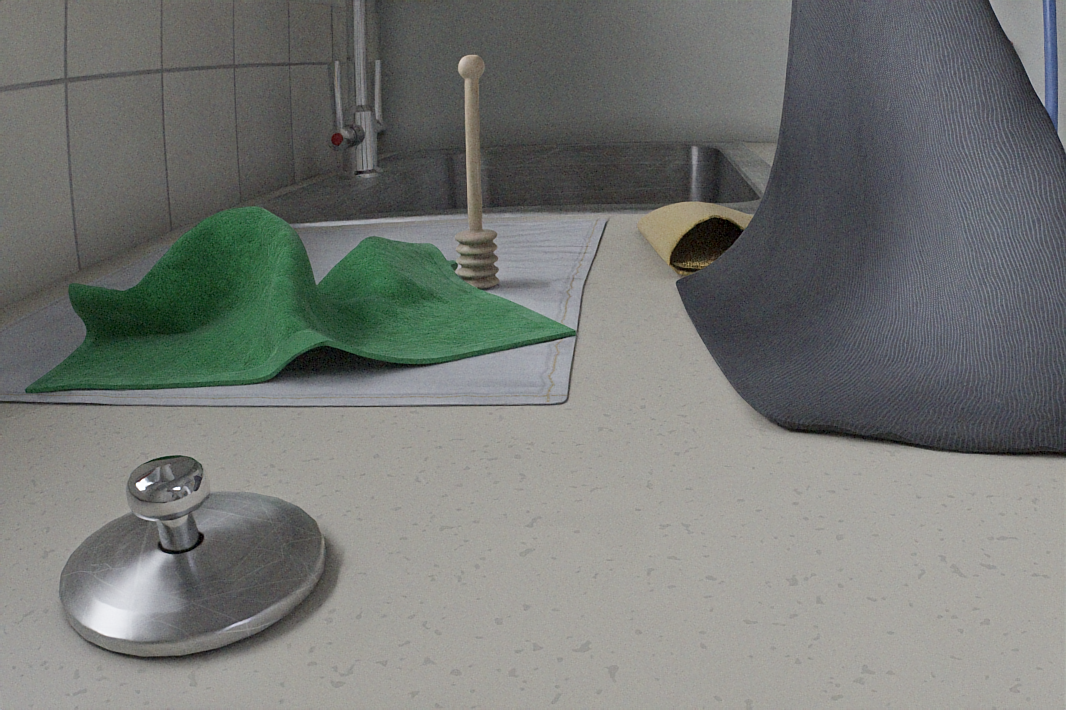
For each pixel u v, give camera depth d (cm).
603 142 124.4
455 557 18.8
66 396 28.4
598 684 14.7
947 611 16.2
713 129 129.2
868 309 31.4
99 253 57.4
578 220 59.5
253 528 18.2
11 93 43.5
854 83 31.7
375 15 122.2
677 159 122.1
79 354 32.7
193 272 33.3
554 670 15.1
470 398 27.8
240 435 25.3
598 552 19.0
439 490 21.9
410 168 100.6
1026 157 24.9
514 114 129.5
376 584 17.7
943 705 13.5
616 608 16.9
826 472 22.4
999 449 22.8
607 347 32.8
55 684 13.3
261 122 86.3
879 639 15.5
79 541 18.6
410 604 17.0
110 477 22.2
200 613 15.1
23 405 28.0
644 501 21.2
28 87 45.3
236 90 79.4
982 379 25.9
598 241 52.0
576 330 35.0
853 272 32.8
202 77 71.7
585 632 16.2
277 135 90.9
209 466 23.1
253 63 82.6
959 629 15.5
